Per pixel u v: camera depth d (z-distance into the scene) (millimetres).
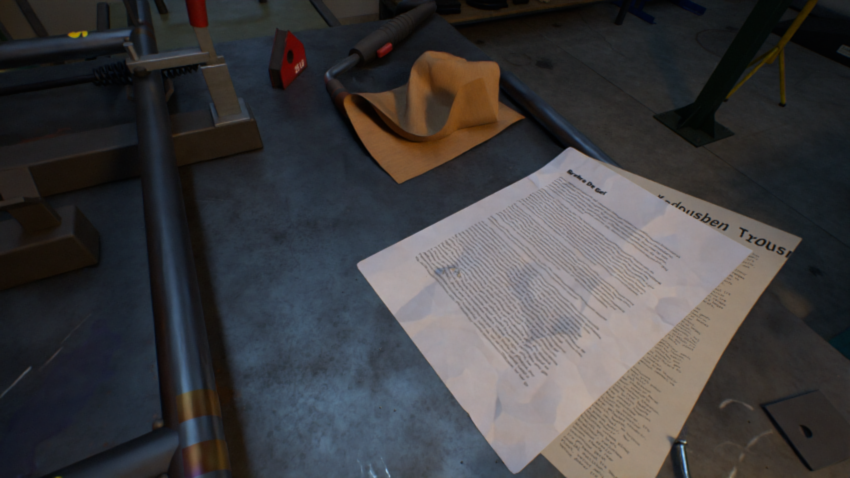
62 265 341
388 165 458
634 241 402
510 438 283
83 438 268
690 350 336
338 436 278
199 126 427
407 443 278
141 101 354
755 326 356
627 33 2968
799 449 288
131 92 386
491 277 371
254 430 278
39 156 382
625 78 2520
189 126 426
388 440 279
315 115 521
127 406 283
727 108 2358
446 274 364
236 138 448
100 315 325
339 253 380
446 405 296
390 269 371
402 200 431
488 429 286
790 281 1549
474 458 275
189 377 204
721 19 3260
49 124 477
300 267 367
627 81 2496
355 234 396
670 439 289
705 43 2936
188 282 244
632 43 2861
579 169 463
